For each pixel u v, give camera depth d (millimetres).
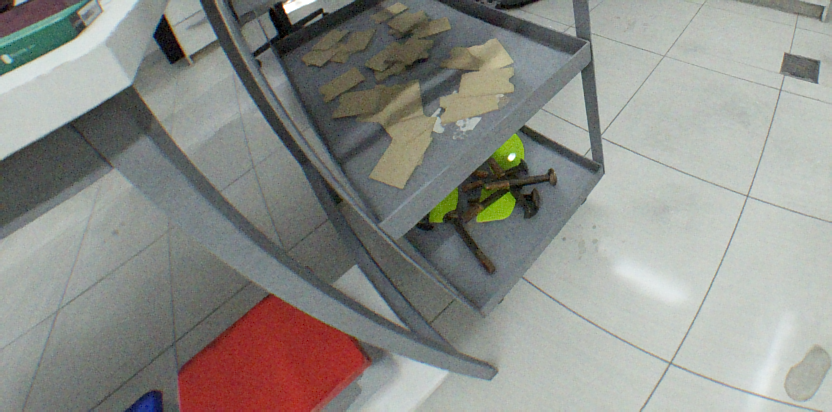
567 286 609
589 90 628
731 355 448
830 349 408
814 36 1385
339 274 543
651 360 458
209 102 972
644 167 896
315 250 580
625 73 1256
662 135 994
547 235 579
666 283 608
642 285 608
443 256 548
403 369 291
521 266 521
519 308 557
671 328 517
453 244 575
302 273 162
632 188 839
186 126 809
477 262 546
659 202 797
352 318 189
